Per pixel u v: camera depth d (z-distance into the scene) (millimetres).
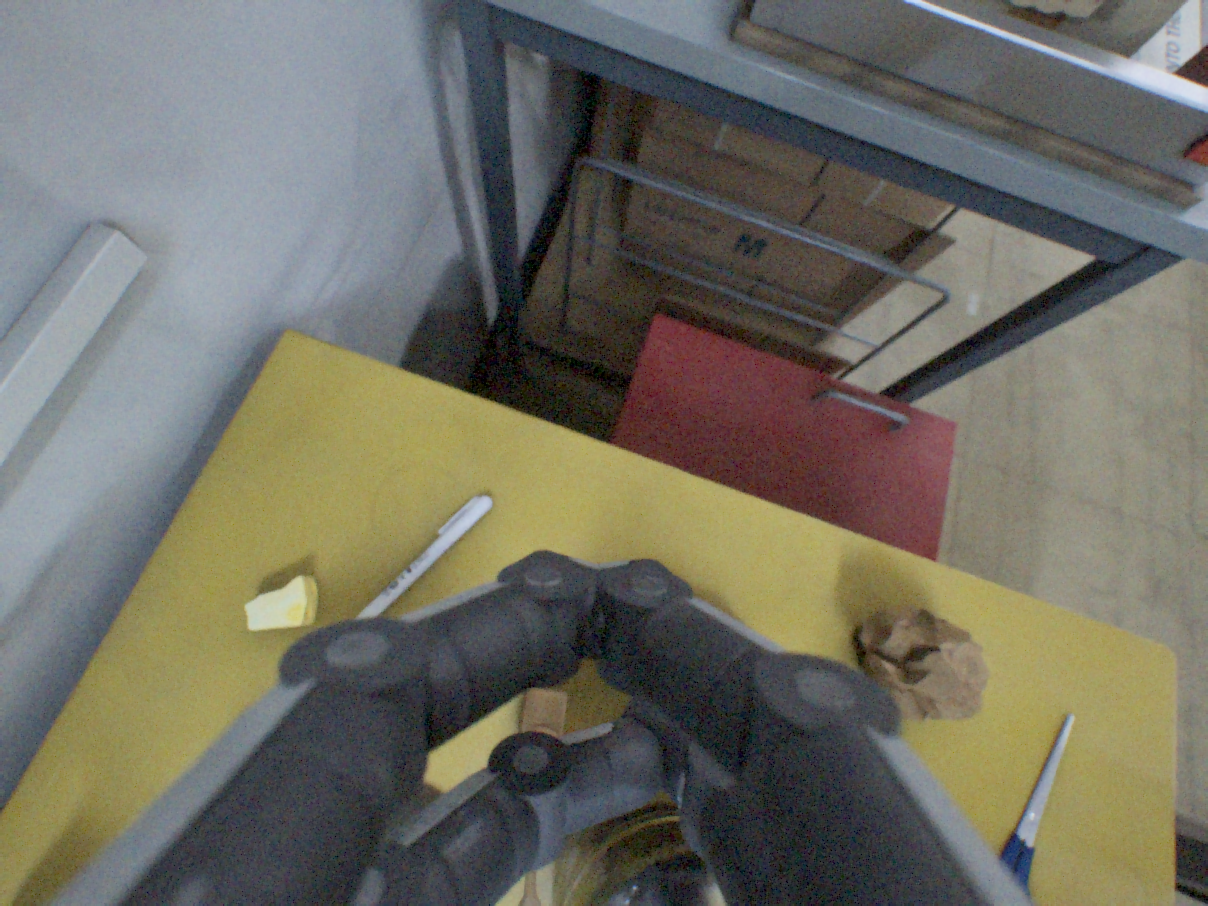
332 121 453
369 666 64
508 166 657
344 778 51
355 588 402
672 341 712
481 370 1173
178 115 321
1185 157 401
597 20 436
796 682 68
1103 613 1242
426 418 444
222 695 375
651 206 1006
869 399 719
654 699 81
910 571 451
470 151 743
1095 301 537
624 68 481
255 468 419
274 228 430
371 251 584
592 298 1169
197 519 404
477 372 1147
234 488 413
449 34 584
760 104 470
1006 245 1510
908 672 367
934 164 453
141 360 354
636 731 112
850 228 885
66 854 342
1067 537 1285
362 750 54
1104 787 419
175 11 299
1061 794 415
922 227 835
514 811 91
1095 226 471
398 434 437
